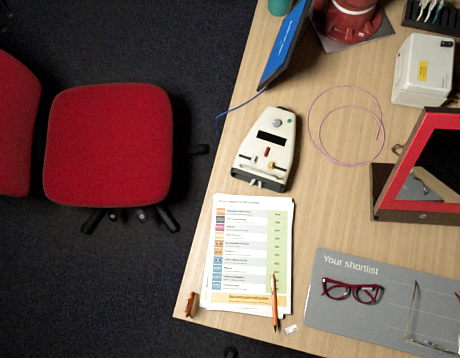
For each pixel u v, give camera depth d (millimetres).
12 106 1265
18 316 1691
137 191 1355
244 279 983
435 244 1012
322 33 1172
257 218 1023
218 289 979
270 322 971
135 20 2074
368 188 1055
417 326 951
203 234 1033
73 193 1359
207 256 1002
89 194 1357
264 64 1162
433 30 1168
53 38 2057
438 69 1019
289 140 1031
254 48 1177
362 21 1126
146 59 2010
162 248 1753
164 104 1468
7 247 1772
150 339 1654
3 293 1718
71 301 1702
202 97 1945
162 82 1973
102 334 1664
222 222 1023
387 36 1172
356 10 1077
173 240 1762
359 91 1131
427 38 1044
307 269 1003
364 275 986
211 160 1857
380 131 1097
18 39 2061
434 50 1034
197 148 1782
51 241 1774
